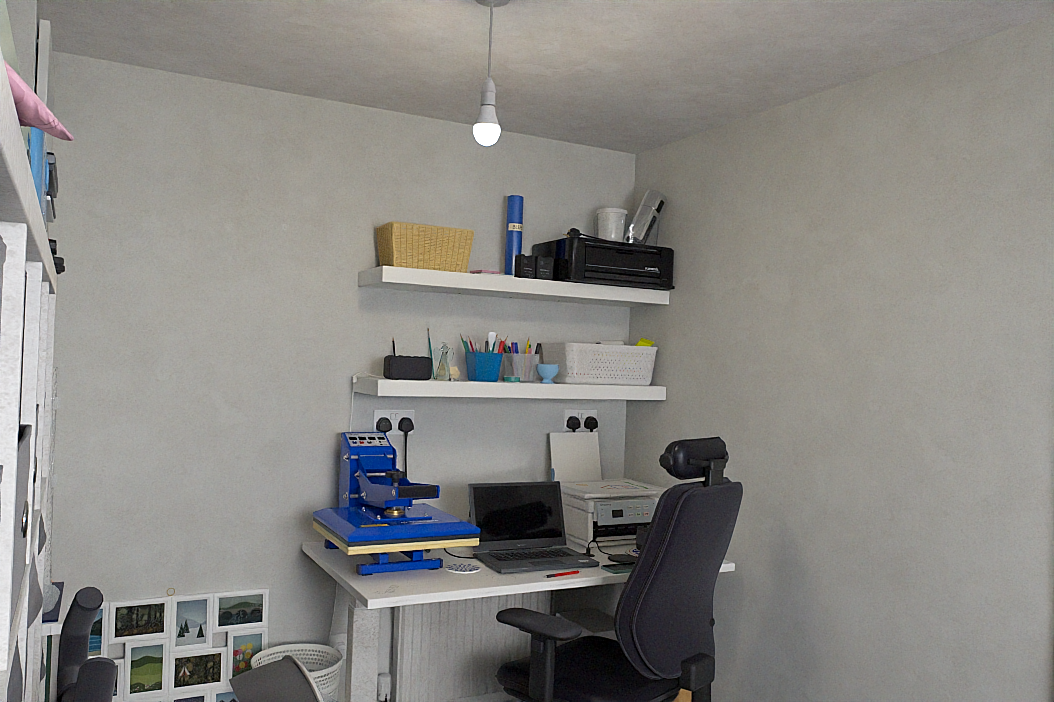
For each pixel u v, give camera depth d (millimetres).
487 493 2732
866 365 2375
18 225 641
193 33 2278
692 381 3038
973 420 2087
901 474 2262
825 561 2477
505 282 2850
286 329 2773
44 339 1262
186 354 2632
